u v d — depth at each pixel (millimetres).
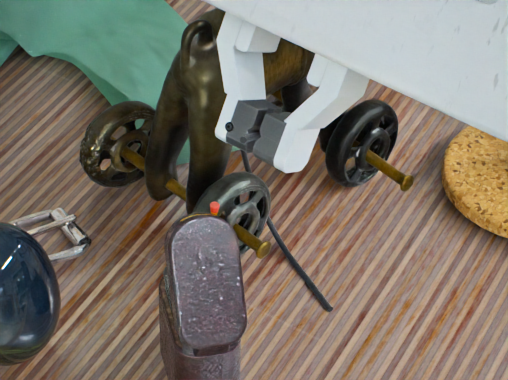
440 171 708
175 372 573
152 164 652
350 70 519
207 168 631
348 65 510
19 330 575
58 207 678
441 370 609
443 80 491
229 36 539
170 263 543
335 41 509
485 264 659
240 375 602
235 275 548
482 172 684
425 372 607
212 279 547
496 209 665
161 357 608
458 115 491
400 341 621
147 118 670
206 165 631
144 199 684
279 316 629
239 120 542
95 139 660
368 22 503
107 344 613
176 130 642
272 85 641
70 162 703
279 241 658
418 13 494
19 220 658
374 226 676
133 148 713
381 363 610
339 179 679
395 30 498
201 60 614
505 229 661
